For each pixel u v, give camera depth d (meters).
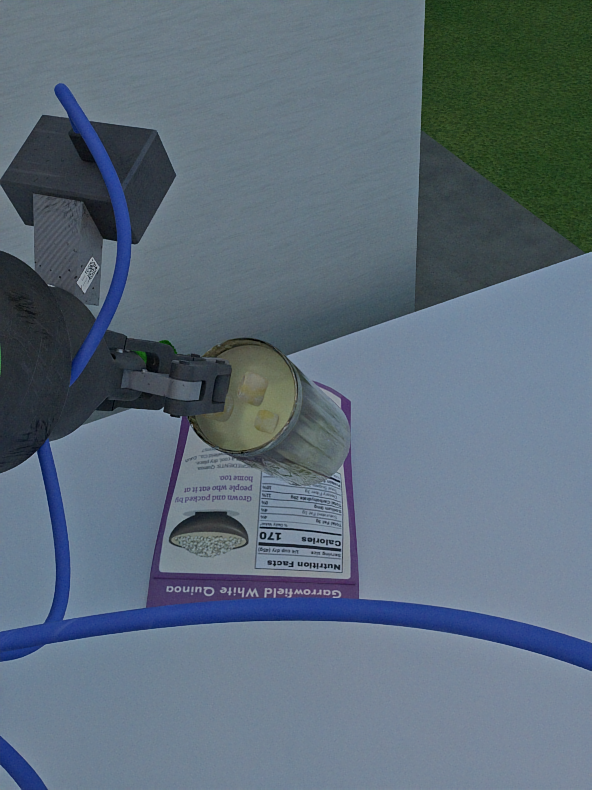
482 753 0.742
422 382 1.019
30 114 0.911
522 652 0.800
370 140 1.084
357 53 1.023
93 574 0.867
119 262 0.505
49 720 0.773
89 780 0.738
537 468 0.933
